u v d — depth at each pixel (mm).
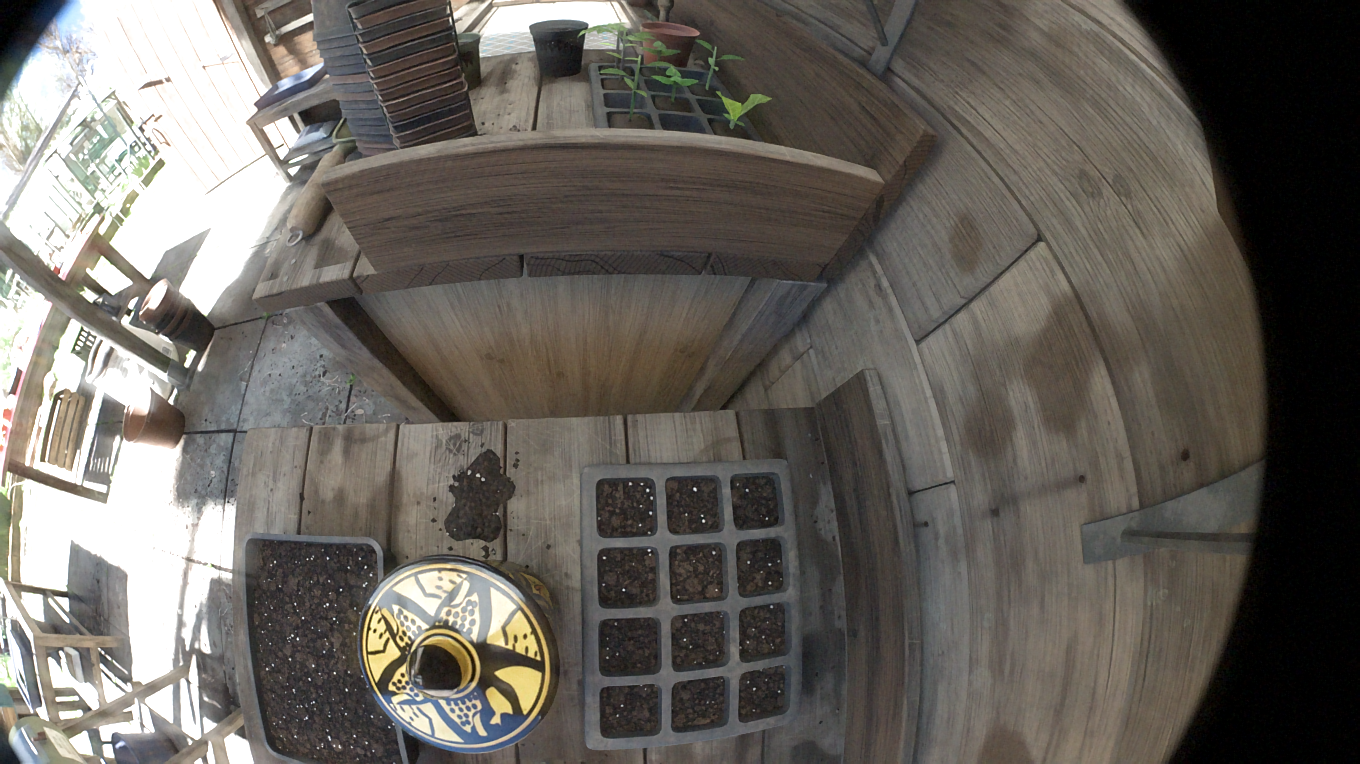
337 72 214
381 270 302
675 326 500
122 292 1193
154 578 891
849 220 260
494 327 479
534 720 162
